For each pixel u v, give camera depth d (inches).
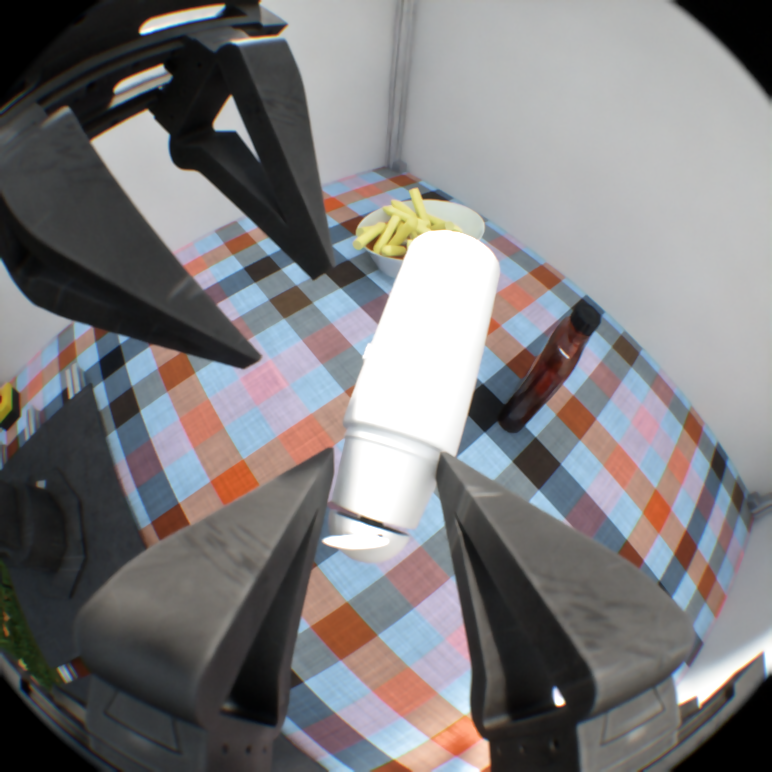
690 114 9.01
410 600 14.30
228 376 19.65
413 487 3.67
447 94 22.98
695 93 7.36
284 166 2.98
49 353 19.60
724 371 16.74
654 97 10.40
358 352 20.99
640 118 12.52
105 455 14.97
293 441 17.97
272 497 2.53
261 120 2.63
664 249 17.26
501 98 19.74
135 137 15.24
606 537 15.85
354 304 22.89
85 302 2.19
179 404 18.50
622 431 19.28
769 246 9.15
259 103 2.47
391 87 25.29
